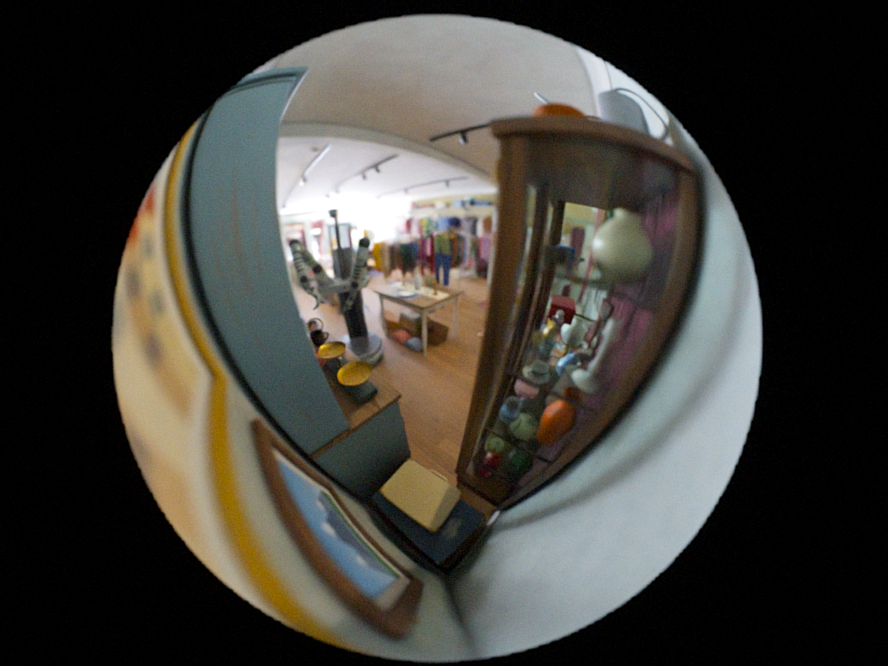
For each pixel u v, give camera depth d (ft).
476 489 2.969
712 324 0.246
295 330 1.338
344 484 2.446
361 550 0.815
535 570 0.551
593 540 0.401
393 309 12.269
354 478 2.603
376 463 2.959
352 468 2.483
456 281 18.097
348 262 6.004
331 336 4.081
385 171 10.291
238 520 0.179
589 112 1.773
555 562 0.485
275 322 1.181
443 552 1.859
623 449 0.711
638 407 0.765
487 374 1.659
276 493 0.553
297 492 0.797
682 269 0.423
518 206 0.926
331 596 0.207
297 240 4.009
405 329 9.589
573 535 0.578
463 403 5.984
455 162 8.276
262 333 1.117
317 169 7.390
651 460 0.415
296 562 0.277
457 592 0.967
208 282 0.671
